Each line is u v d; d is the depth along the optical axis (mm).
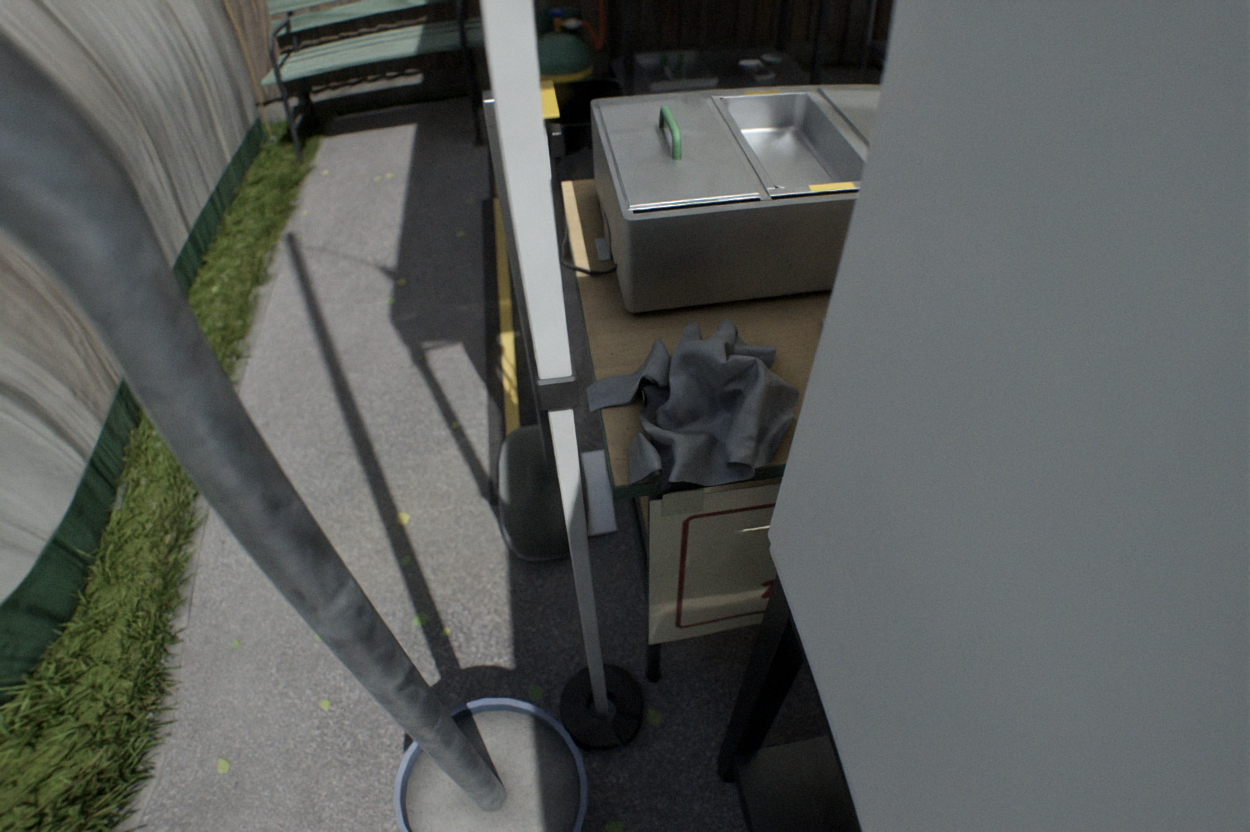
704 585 965
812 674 634
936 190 305
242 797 1209
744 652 1432
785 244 902
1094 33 190
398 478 1756
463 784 859
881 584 424
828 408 471
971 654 325
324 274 2361
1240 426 164
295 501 405
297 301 2263
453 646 1451
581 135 2017
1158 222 178
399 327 2159
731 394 801
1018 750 281
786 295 994
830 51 3506
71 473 1528
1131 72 181
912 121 313
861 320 403
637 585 1540
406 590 1541
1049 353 245
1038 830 266
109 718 1308
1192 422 177
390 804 1228
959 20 253
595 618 993
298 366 2047
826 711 575
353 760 1284
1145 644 202
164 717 1306
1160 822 210
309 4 2664
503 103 417
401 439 1844
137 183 1925
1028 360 259
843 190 876
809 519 540
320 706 1358
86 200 225
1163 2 175
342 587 470
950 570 339
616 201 892
